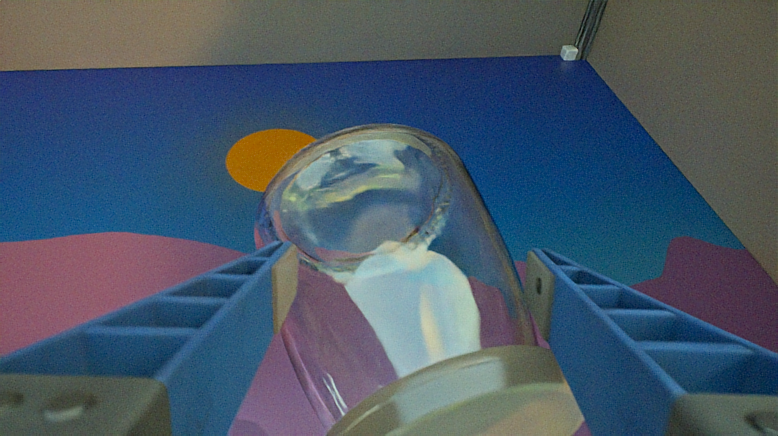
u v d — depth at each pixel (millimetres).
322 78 784
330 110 732
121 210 575
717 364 75
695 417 58
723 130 635
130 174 614
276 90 753
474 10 807
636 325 87
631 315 87
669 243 614
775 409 59
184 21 729
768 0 564
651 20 734
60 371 72
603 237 612
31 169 605
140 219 569
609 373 79
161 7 710
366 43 807
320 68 802
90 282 510
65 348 72
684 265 593
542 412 118
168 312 88
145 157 635
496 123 746
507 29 841
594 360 85
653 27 732
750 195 607
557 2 827
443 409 99
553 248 593
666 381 64
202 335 73
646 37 747
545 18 842
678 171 707
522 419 117
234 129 686
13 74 723
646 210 649
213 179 620
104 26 712
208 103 718
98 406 56
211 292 101
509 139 723
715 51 636
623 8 789
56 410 54
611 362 79
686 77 683
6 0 667
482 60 860
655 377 65
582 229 618
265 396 449
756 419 55
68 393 57
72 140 644
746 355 74
